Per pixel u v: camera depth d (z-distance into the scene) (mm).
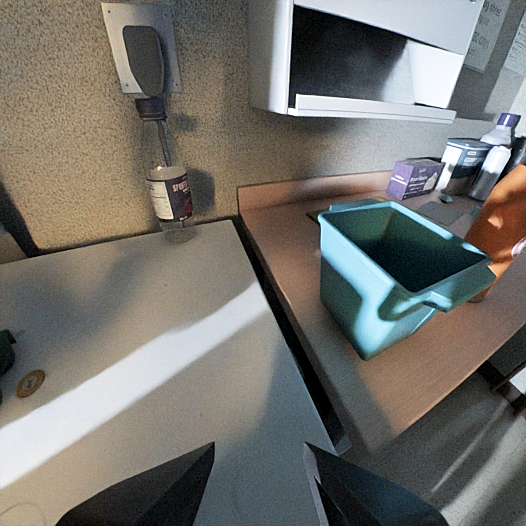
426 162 685
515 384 1007
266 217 545
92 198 424
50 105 324
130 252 377
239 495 151
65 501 138
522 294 360
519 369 947
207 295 306
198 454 92
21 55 278
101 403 192
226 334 258
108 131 379
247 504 148
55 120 337
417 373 248
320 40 391
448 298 158
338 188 665
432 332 294
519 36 647
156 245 396
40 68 295
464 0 323
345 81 418
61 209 409
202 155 472
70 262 348
